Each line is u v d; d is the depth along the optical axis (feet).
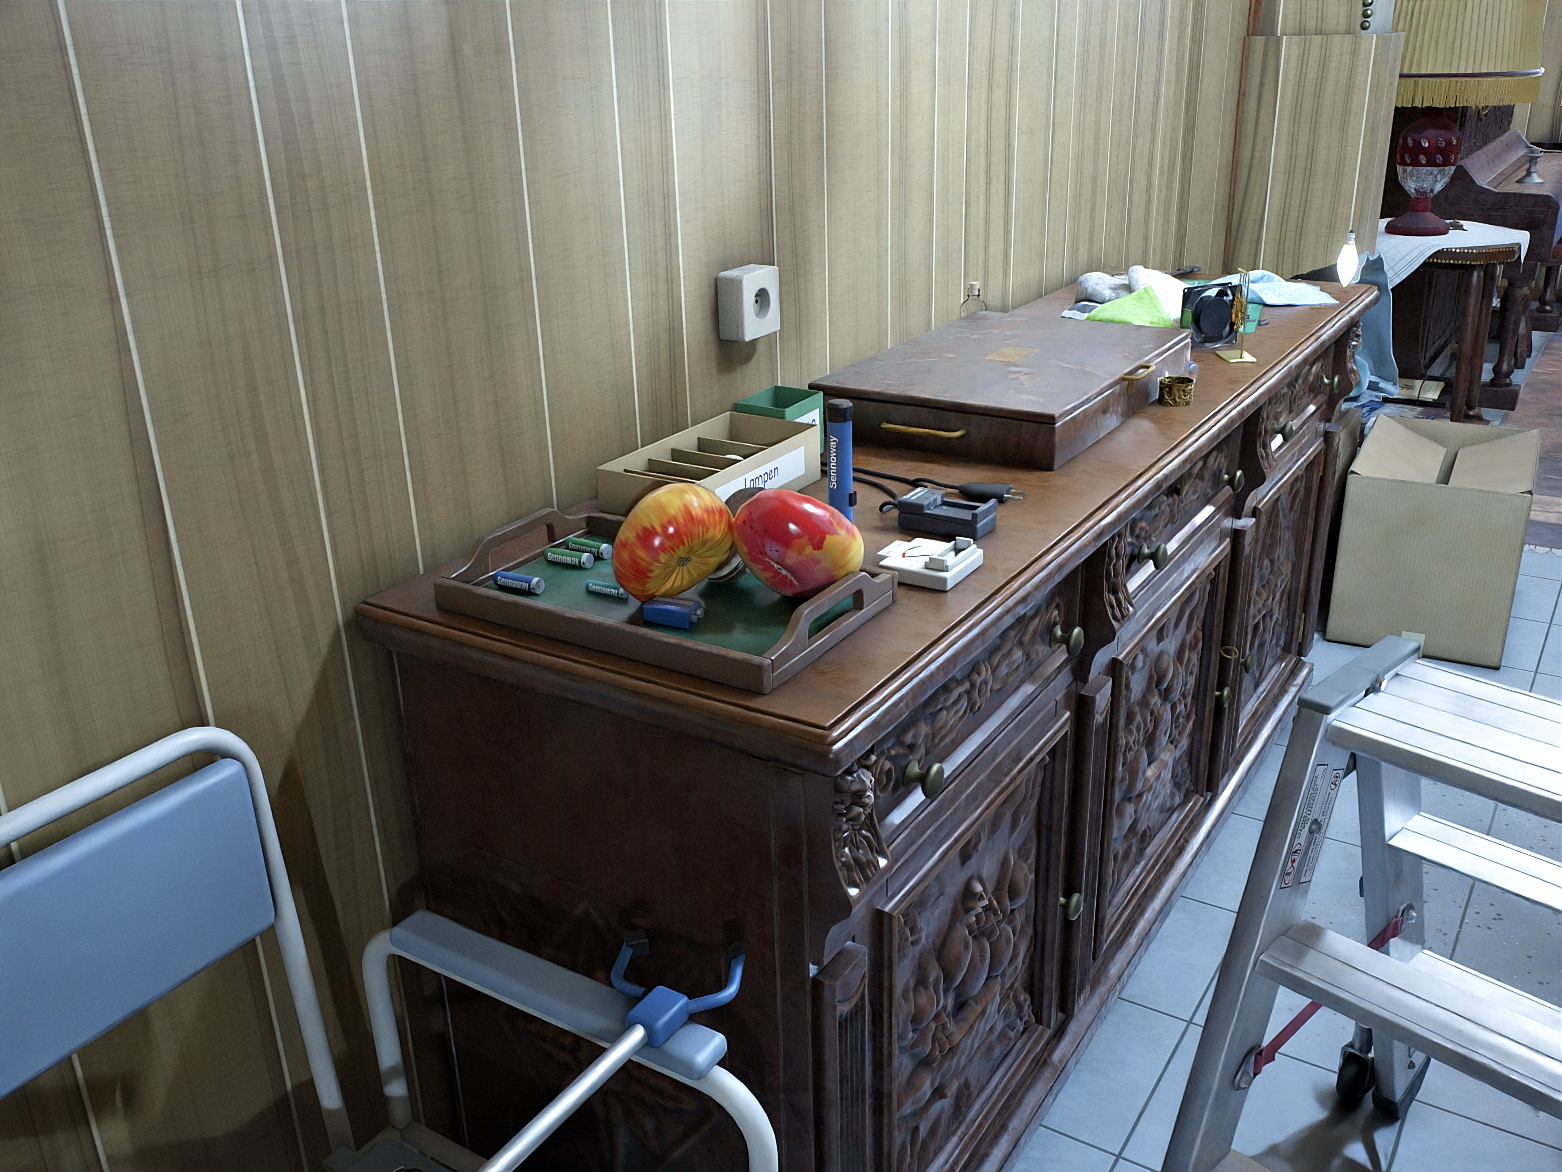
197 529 3.733
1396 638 4.731
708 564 4.015
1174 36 9.592
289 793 4.173
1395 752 4.175
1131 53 8.957
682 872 3.935
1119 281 7.491
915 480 5.021
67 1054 3.295
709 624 3.909
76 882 3.226
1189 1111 4.523
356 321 4.057
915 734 4.141
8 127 3.125
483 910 4.503
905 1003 4.493
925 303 7.137
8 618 3.336
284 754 4.129
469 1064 4.885
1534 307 21.681
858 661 3.714
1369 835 5.033
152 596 3.656
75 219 3.294
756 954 3.885
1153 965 7.104
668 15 4.991
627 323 5.118
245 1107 4.255
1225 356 6.742
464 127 4.271
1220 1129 4.597
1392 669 4.570
